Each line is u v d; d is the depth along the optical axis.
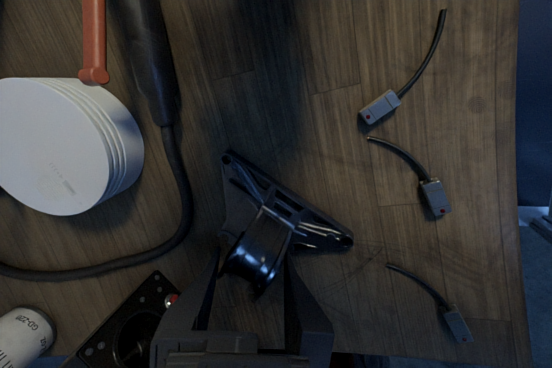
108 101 0.278
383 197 0.260
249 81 0.256
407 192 0.254
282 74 0.247
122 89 0.286
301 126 0.257
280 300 0.322
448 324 0.271
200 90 0.269
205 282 0.214
